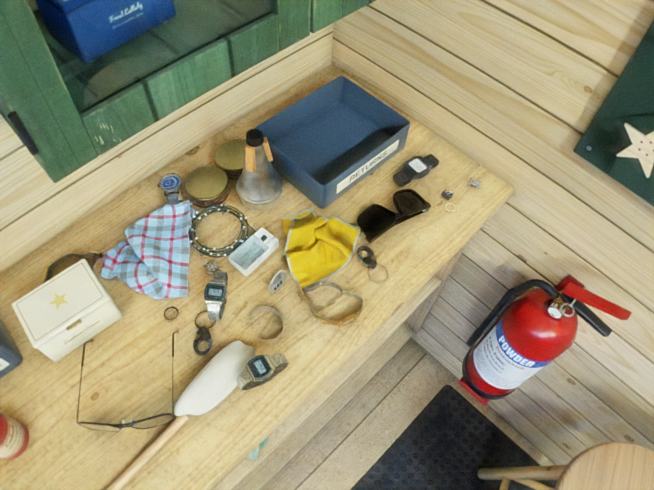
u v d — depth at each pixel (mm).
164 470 640
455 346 1505
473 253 1161
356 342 754
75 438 655
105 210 871
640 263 816
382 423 1548
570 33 672
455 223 885
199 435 668
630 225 788
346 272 821
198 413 660
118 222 858
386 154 930
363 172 907
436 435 1528
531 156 863
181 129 908
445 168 957
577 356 1094
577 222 872
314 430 1416
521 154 878
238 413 688
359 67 1060
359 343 755
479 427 1545
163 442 648
